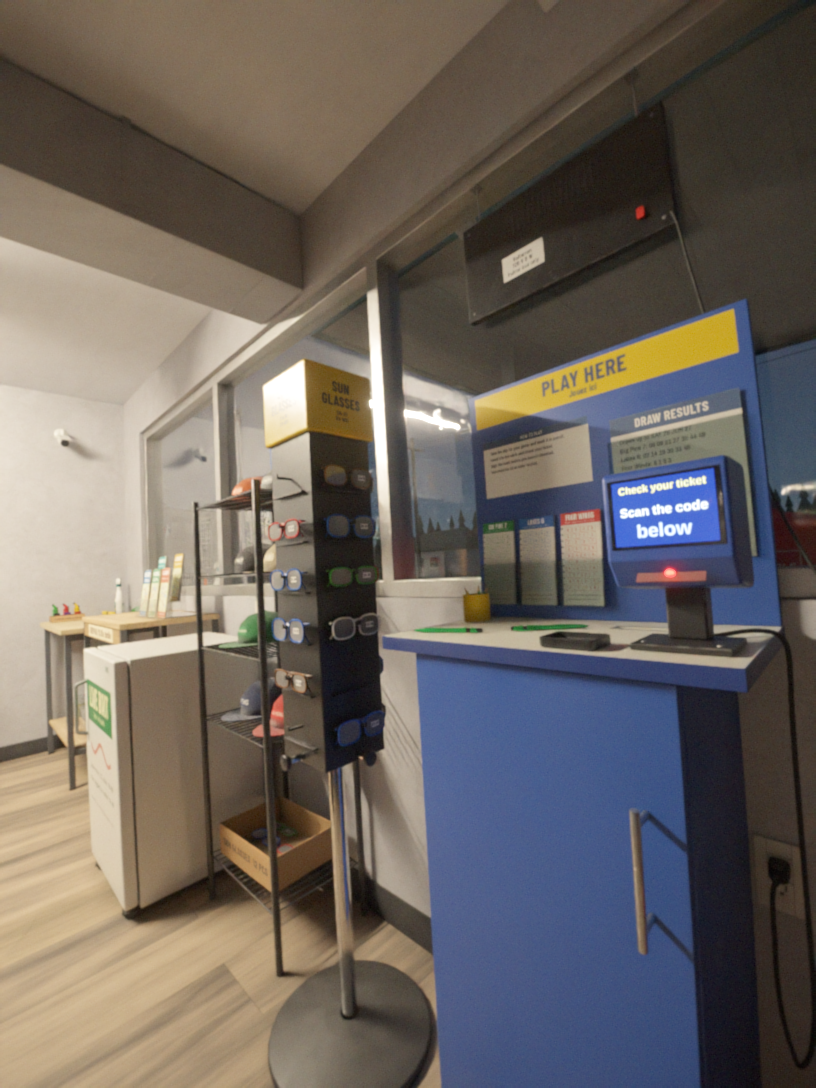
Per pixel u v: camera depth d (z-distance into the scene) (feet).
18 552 9.884
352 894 5.016
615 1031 1.958
